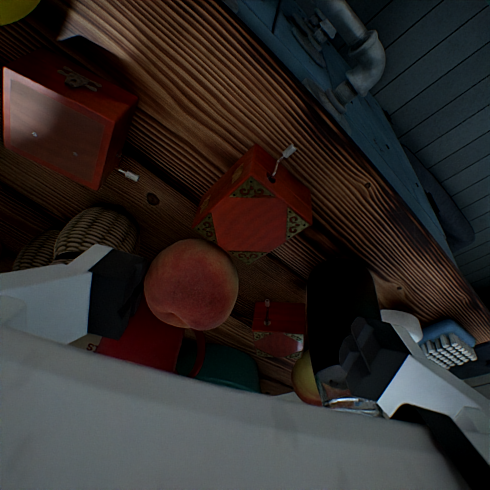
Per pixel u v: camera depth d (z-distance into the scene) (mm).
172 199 243
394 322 306
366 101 591
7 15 116
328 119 184
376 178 208
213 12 146
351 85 238
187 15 148
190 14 147
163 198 243
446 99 857
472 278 1437
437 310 317
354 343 90
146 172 226
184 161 215
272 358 452
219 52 160
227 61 163
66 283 61
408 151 911
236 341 421
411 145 983
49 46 163
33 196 256
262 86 172
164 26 152
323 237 256
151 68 170
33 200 260
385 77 839
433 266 267
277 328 313
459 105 863
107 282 68
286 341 324
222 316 242
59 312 63
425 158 1010
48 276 59
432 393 68
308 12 744
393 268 275
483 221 1173
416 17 716
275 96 175
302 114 181
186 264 226
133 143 208
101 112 156
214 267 232
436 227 426
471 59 765
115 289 68
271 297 330
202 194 236
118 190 241
